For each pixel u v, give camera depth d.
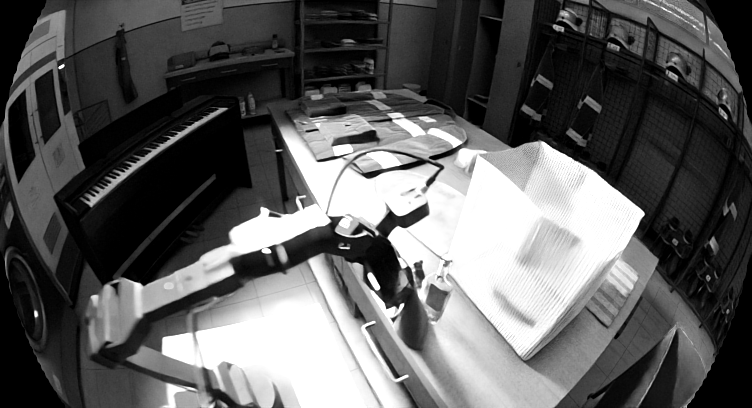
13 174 0.558
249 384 0.480
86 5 1.662
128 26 2.262
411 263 0.716
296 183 1.195
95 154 1.125
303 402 0.535
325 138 1.189
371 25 3.833
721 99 0.864
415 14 4.009
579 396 1.039
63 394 0.373
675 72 1.409
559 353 0.495
